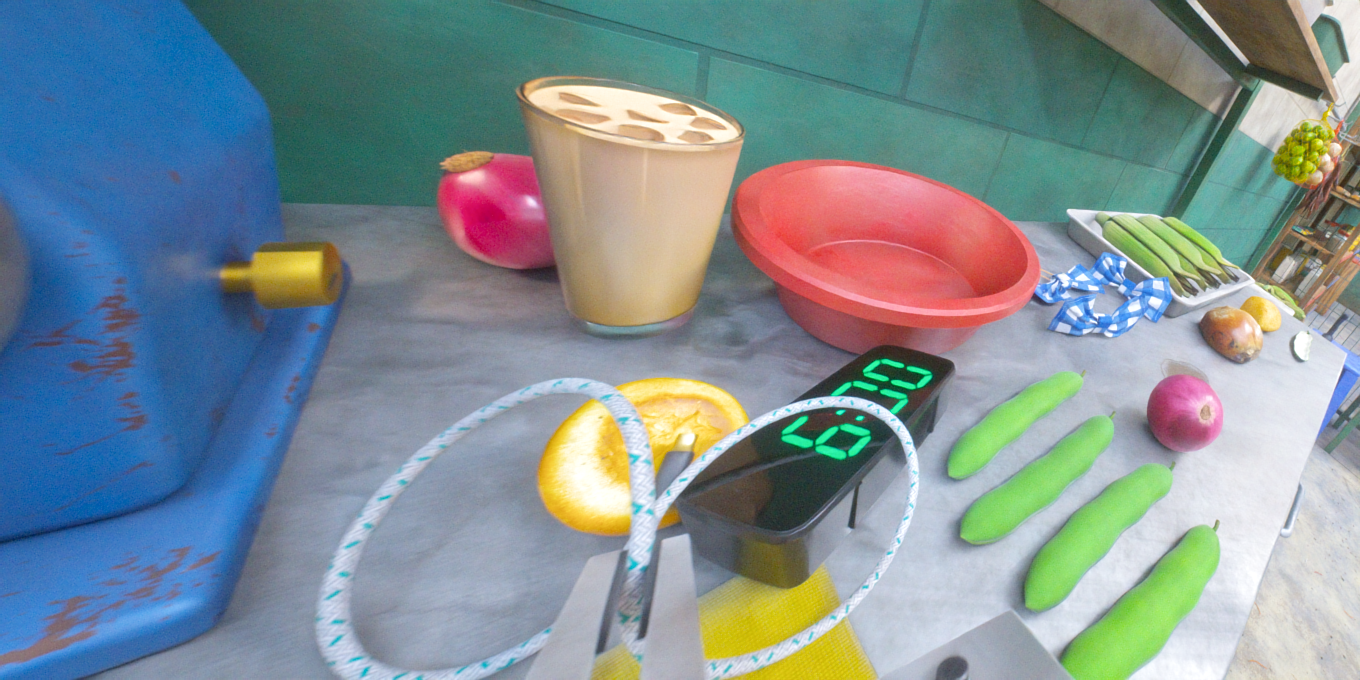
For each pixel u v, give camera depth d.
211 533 0.140
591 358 0.254
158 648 0.127
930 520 0.258
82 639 0.118
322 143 0.291
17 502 0.120
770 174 0.361
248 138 0.163
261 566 0.149
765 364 0.300
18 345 0.108
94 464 0.125
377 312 0.228
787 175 0.377
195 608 0.129
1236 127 1.238
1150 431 0.417
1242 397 0.554
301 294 0.161
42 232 0.104
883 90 0.535
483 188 0.250
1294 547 1.514
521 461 0.202
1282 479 0.442
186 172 0.136
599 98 0.235
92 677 0.123
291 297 0.160
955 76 0.593
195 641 0.133
